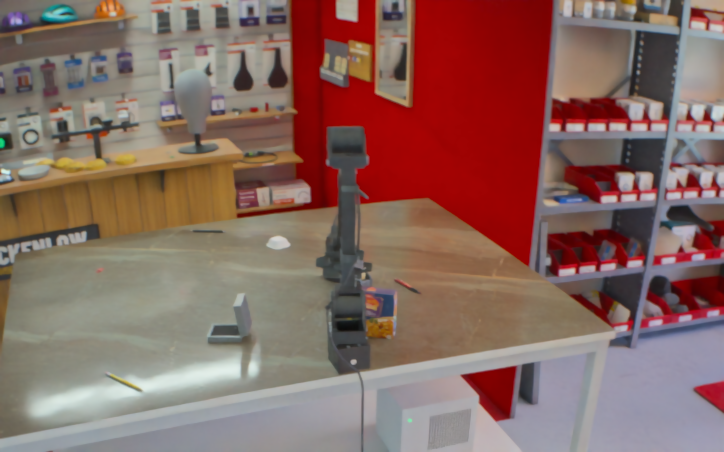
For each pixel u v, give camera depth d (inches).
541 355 81.13
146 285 92.66
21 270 98.63
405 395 102.88
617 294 154.74
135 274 95.75
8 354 78.52
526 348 79.39
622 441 126.20
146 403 69.92
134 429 69.94
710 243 147.83
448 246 102.84
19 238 113.27
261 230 108.52
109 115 169.51
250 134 184.46
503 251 101.57
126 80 166.20
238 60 168.70
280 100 182.00
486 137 117.40
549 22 93.92
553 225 146.95
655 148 132.49
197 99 108.65
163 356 77.34
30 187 104.74
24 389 72.37
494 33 107.04
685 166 140.40
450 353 77.46
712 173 140.37
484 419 115.09
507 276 94.30
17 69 152.74
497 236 121.82
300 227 109.37
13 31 142.43
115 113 169.75
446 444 105.86
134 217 118.53
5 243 112.82
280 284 92.07
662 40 121.85
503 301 88.04
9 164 117.23
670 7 117.10
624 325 149.79
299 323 83.18
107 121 108.17
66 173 107.52
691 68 136.32
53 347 79.55
